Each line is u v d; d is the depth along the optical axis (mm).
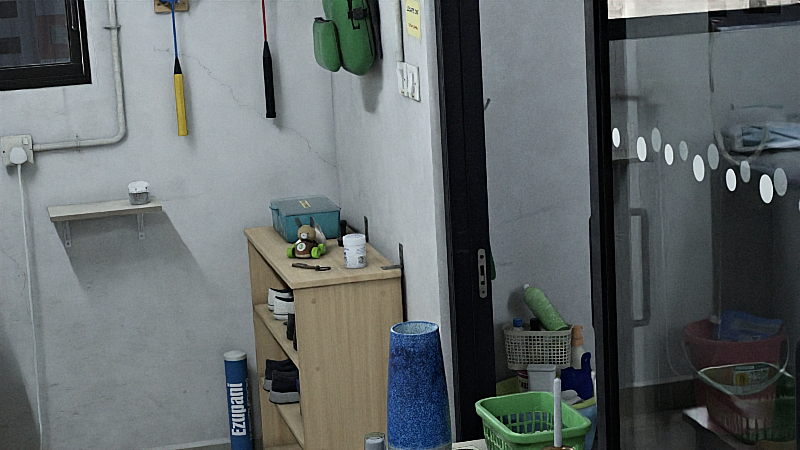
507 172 5271
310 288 4342
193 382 5132
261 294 5062
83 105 4890
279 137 5060
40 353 4993
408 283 4387
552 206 5332
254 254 5034
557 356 5166
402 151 4302
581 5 5232
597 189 3051
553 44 5232
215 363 5139
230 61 4978
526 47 5210
